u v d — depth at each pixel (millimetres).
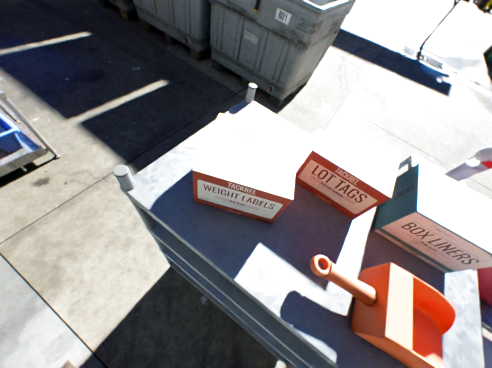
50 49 2409
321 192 586
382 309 381
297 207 573
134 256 1404
